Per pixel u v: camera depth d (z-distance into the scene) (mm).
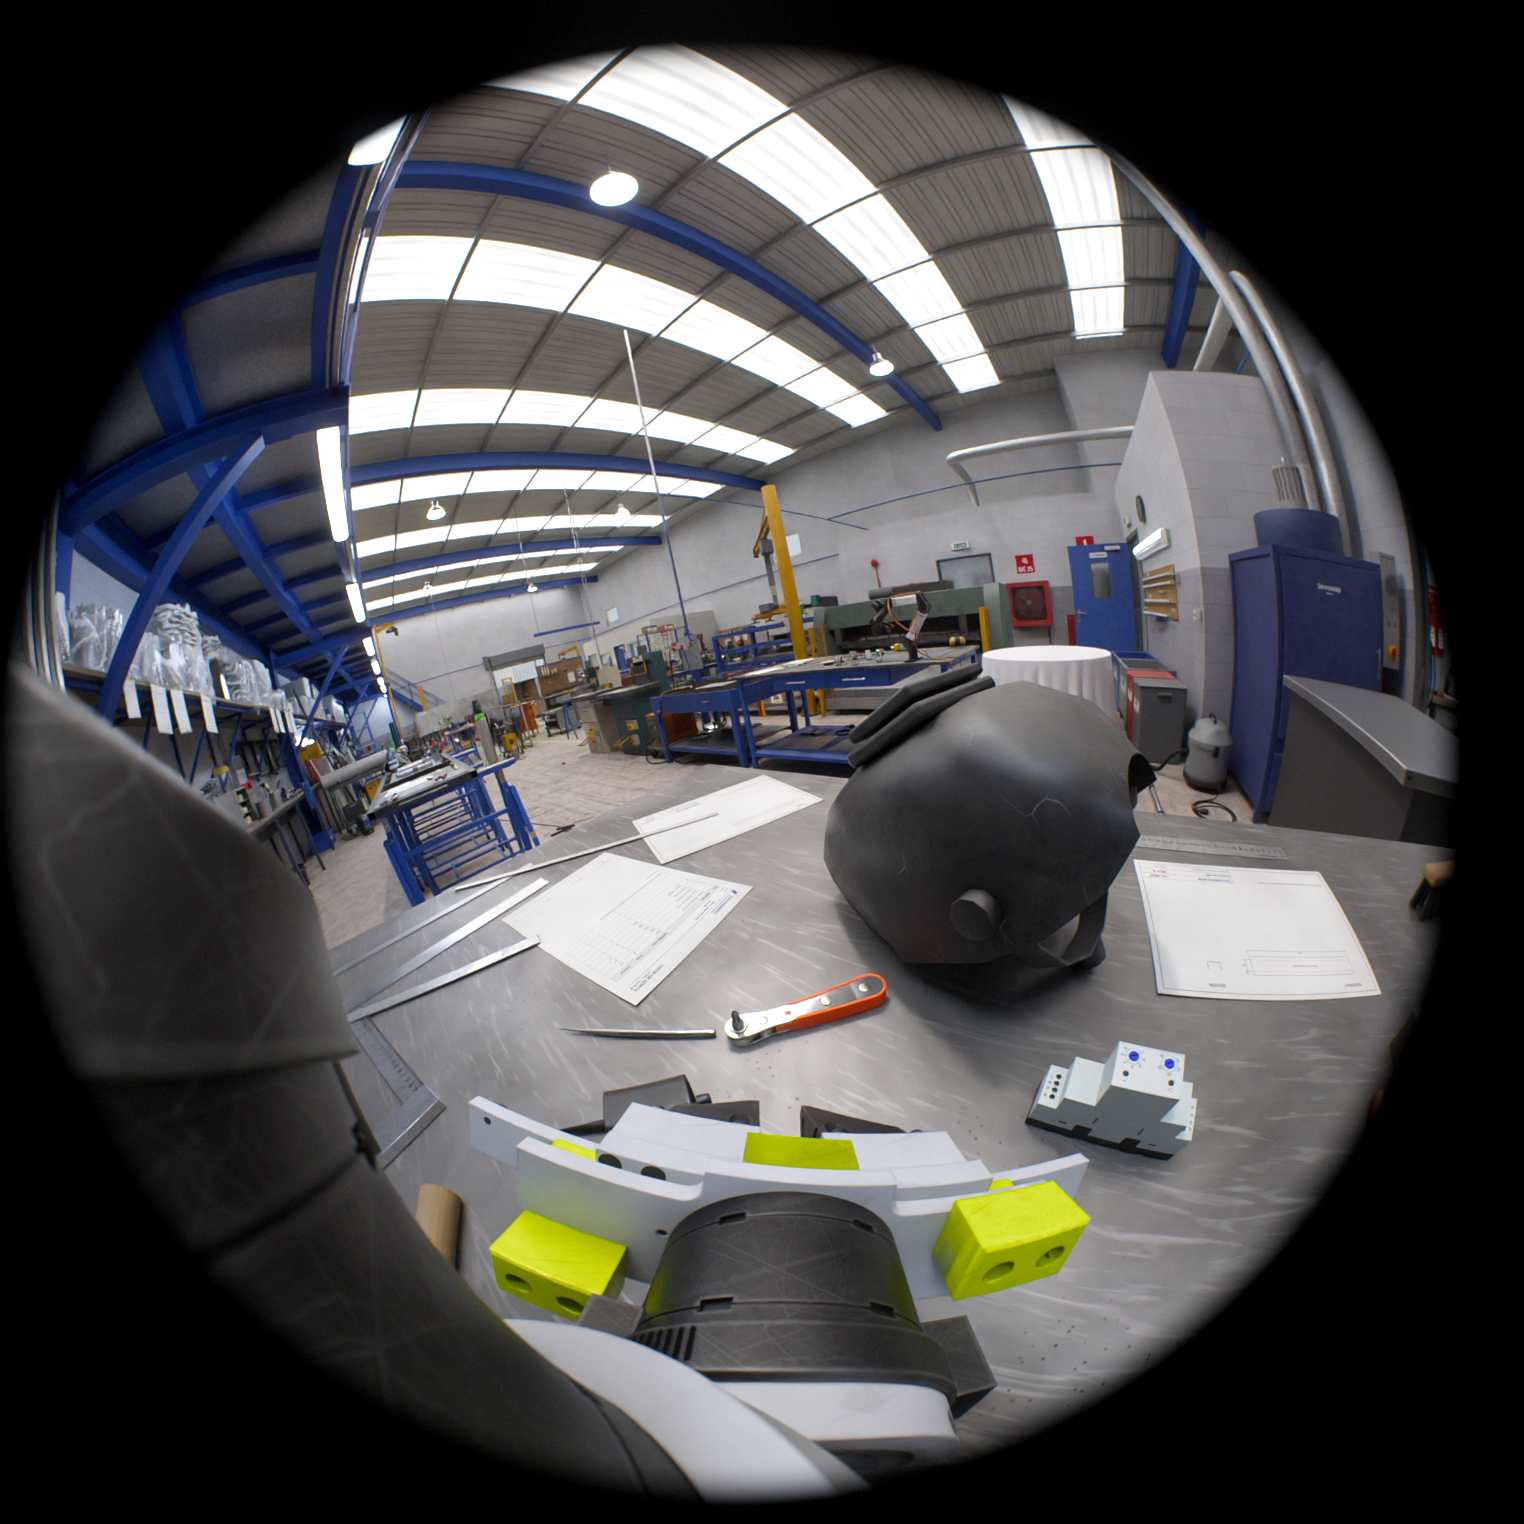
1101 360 3249
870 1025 275
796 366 5487
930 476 8352
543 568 16287
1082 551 3968
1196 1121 85
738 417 7408
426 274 1492
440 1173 168
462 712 12199
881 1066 238
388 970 414
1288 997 91
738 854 584
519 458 6433
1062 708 216
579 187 1040
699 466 9906
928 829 249
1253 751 1173
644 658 5265
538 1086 259
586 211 1331
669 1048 291
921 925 274
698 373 5445
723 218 1906
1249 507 871
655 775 4391
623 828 759
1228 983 147
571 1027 322
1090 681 2410
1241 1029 110
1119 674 3030
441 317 2235
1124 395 3371
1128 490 2649
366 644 5847
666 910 484
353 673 9095
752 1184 63
